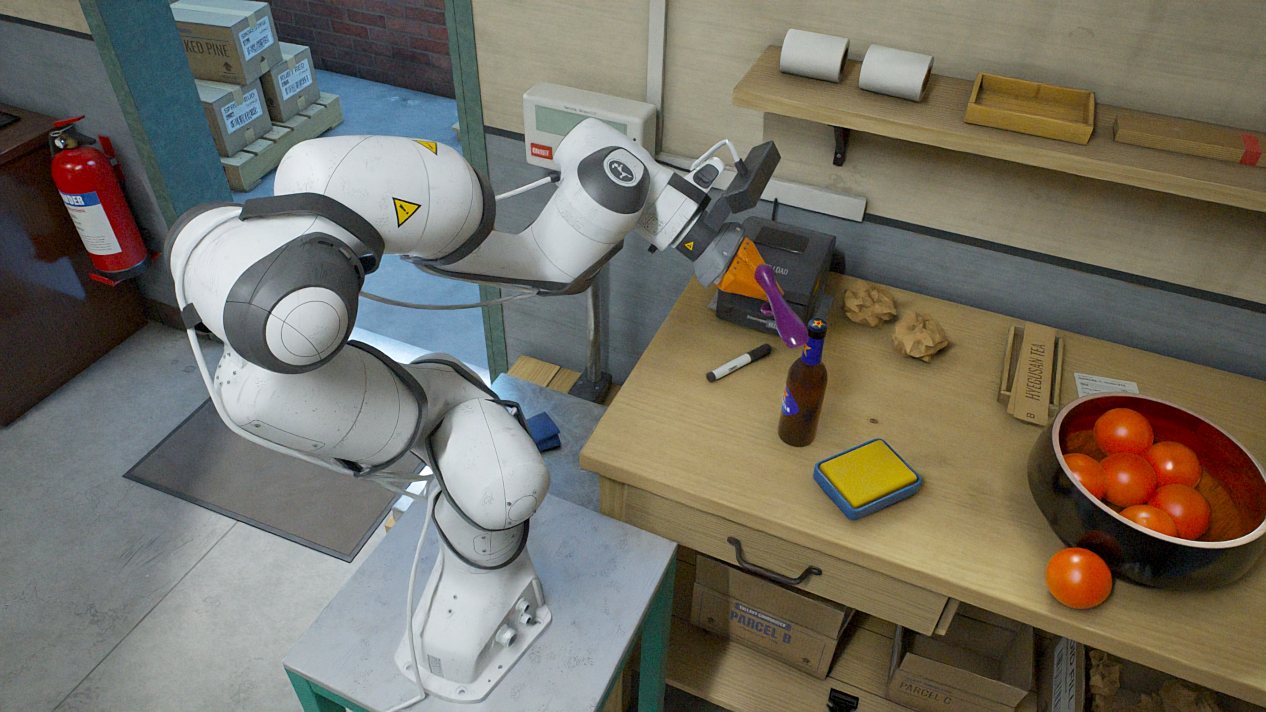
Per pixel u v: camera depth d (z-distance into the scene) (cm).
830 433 136.1
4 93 248.1
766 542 128.0
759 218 160.7
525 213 194.8
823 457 132.2
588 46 163.3
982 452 133.6
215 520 228.1
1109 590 109.3
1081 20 127.7
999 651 178.0
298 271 67.3
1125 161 119.0
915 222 157.7
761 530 125.4
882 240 162.5
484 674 111.7
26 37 229.0
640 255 188.5
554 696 110.6
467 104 182.6
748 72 139.5
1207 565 107.5
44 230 246.3
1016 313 160.4
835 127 140.6
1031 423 138.6
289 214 72.6
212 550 220.9
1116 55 128.6
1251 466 118.1
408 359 277.3
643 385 143.6
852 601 128.1
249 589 212.5
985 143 124.1
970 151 125.6
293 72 371.7
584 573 124.7
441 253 83.8
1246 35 120.7
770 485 127.8
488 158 189.6
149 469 240.3
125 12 217.6
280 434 78.2
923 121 127.2
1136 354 152.2
